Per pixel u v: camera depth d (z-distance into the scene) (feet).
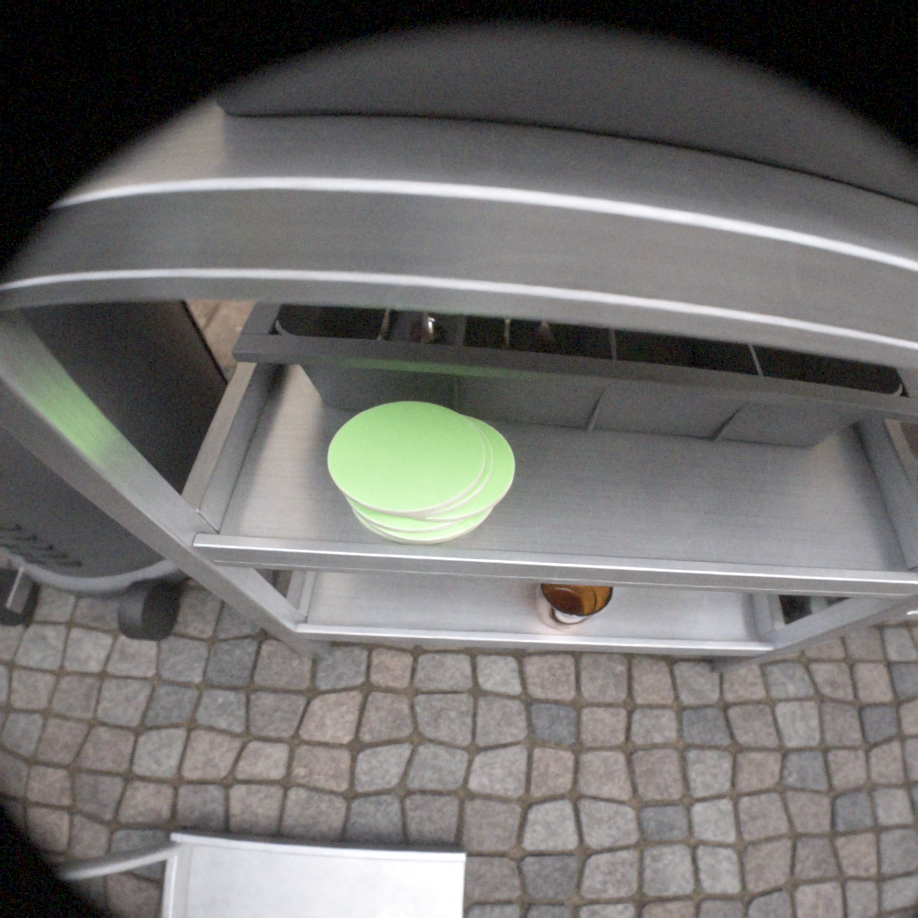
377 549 1.137
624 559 1.188
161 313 1.630
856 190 0.719
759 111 0.618
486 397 1.345
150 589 2.120
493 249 0.433
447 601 2.076
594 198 0.394
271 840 1.880
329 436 1.391
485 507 1.179
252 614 1.605
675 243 0.421
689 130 0.663
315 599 2.023
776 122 0.631
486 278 0.462
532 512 1.339
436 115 0.661
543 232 0.416
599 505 1.371
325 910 1.837
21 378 0.585
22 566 2.196
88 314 1.310
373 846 1.927
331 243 0.425
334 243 0.425
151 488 0.929
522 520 1.324
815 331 0.505
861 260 0.419
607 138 0.686
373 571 1.222
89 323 1.328
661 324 0.509
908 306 0.462
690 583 1.260
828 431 1.440
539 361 1.158
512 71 0.590
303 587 1.927
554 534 1.313
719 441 1.529
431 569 1.201
